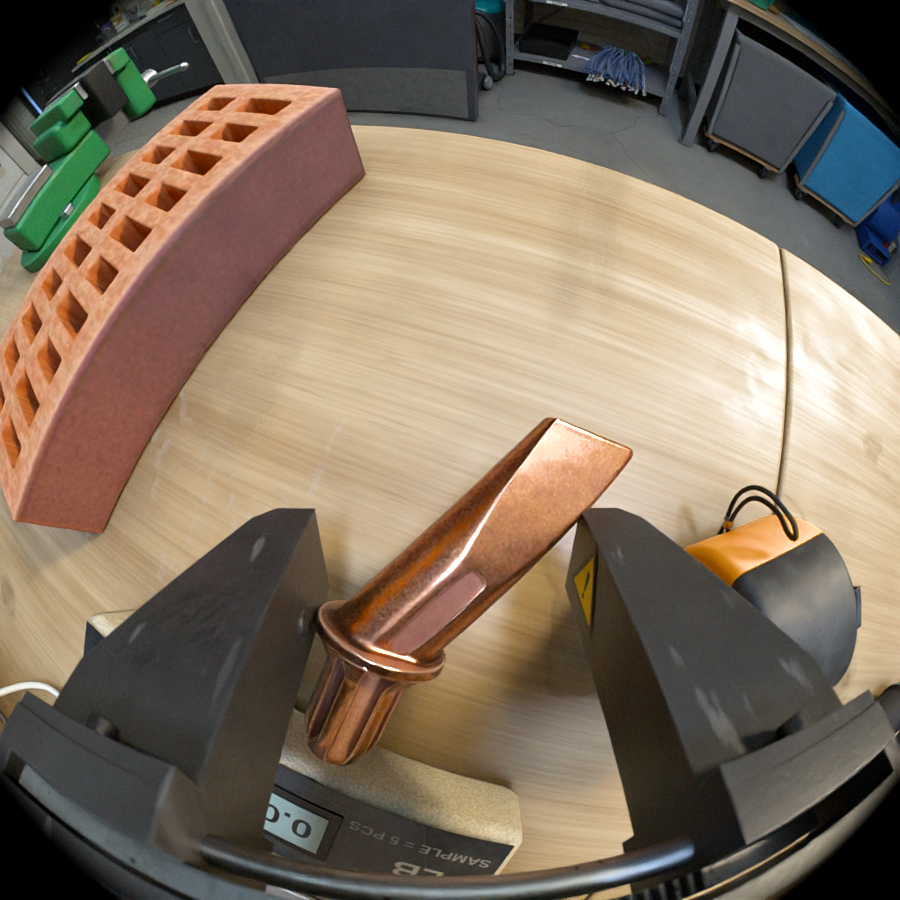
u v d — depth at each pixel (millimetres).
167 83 1538
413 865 90
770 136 989
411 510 166
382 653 83
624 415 168
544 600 155
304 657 83
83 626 163
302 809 96
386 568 94
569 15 1239
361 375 180
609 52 1221
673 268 182
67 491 139
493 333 180
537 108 1394
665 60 1276
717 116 1063
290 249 200
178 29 1065
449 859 90
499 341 179
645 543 85
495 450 169
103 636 116
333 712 84
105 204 146
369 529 165
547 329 178
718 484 158
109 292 127
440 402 175
